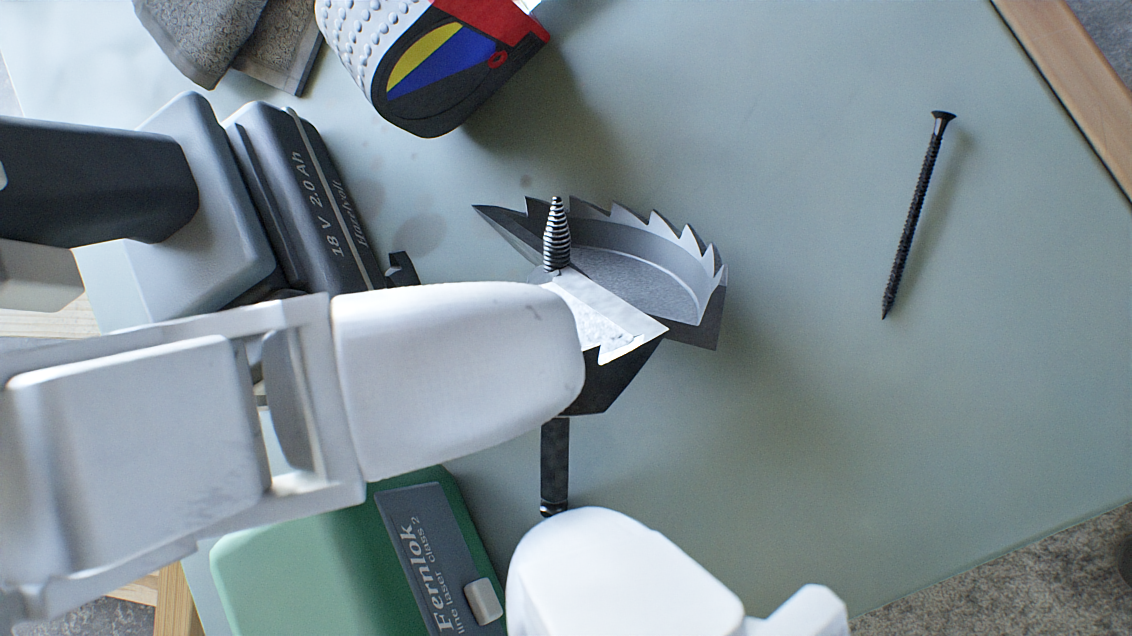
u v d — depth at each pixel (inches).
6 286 10.96
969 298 12.89
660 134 14.80
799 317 13.75
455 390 4.50
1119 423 12.09
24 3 20.78
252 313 4.37
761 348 13.93
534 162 15.63
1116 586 37.22
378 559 12.55
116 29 19.64
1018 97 12.84
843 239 13.59
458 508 15.02
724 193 14.33
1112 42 38.72
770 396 13.83
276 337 4.81
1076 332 12.36
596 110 15.26
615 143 15.09
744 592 13.76
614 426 14.73
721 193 14.35
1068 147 12.56
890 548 13.04
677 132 14.70
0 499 3.56
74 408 3.44
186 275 14.39
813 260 13.74
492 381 4.56
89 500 3.45
